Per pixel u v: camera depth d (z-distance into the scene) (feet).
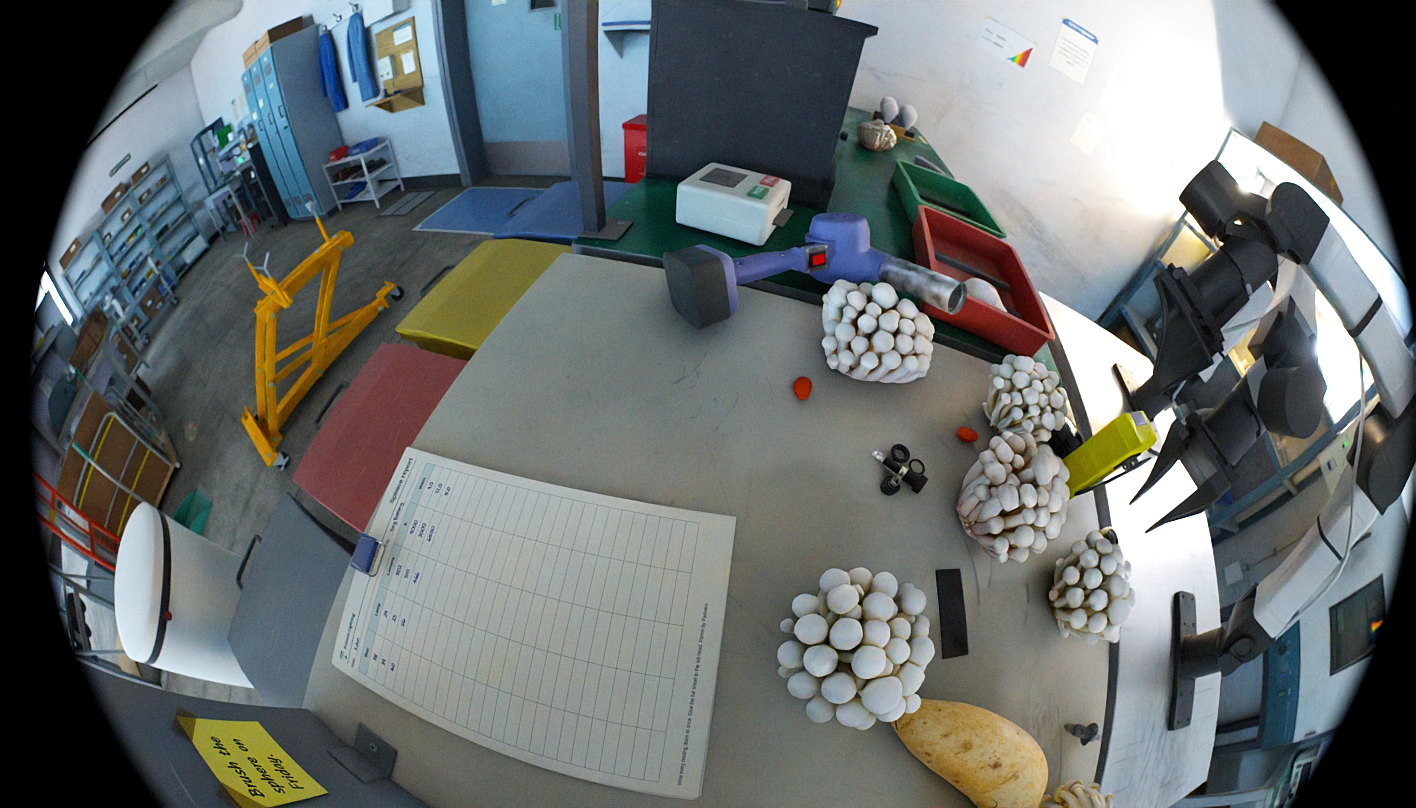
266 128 3.542
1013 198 4.845
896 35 3.436
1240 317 0.671
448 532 0.815
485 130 6.346
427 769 0.472
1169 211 3.356
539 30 4.420
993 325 1.411
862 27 1.084
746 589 0.852
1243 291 0.403
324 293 3.407
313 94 3.842
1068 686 0.690
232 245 6.248
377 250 5.489
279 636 0.891
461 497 0.872
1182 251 3.691
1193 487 1.191
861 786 0.583
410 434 1.668
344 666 0.544
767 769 0.611
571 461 0.985
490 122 6.175
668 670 0.720
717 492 0.985
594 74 1.020
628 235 1.609
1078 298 5.708
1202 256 3.438
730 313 1.190
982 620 0.828
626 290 1.387
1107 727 0.596
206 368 3.362
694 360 1.224
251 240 6.254
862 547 0.934
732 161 1.830
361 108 4.975
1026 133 3.875
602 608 0.780
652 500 0.953
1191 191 0.465
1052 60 2.707
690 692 0.697
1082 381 1.481
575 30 0.840
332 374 3.802
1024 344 1.410
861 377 1.146
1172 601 0.820
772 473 1.031
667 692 0.692
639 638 0.753
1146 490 0.803
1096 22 1.763
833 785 0.588
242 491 2.562
